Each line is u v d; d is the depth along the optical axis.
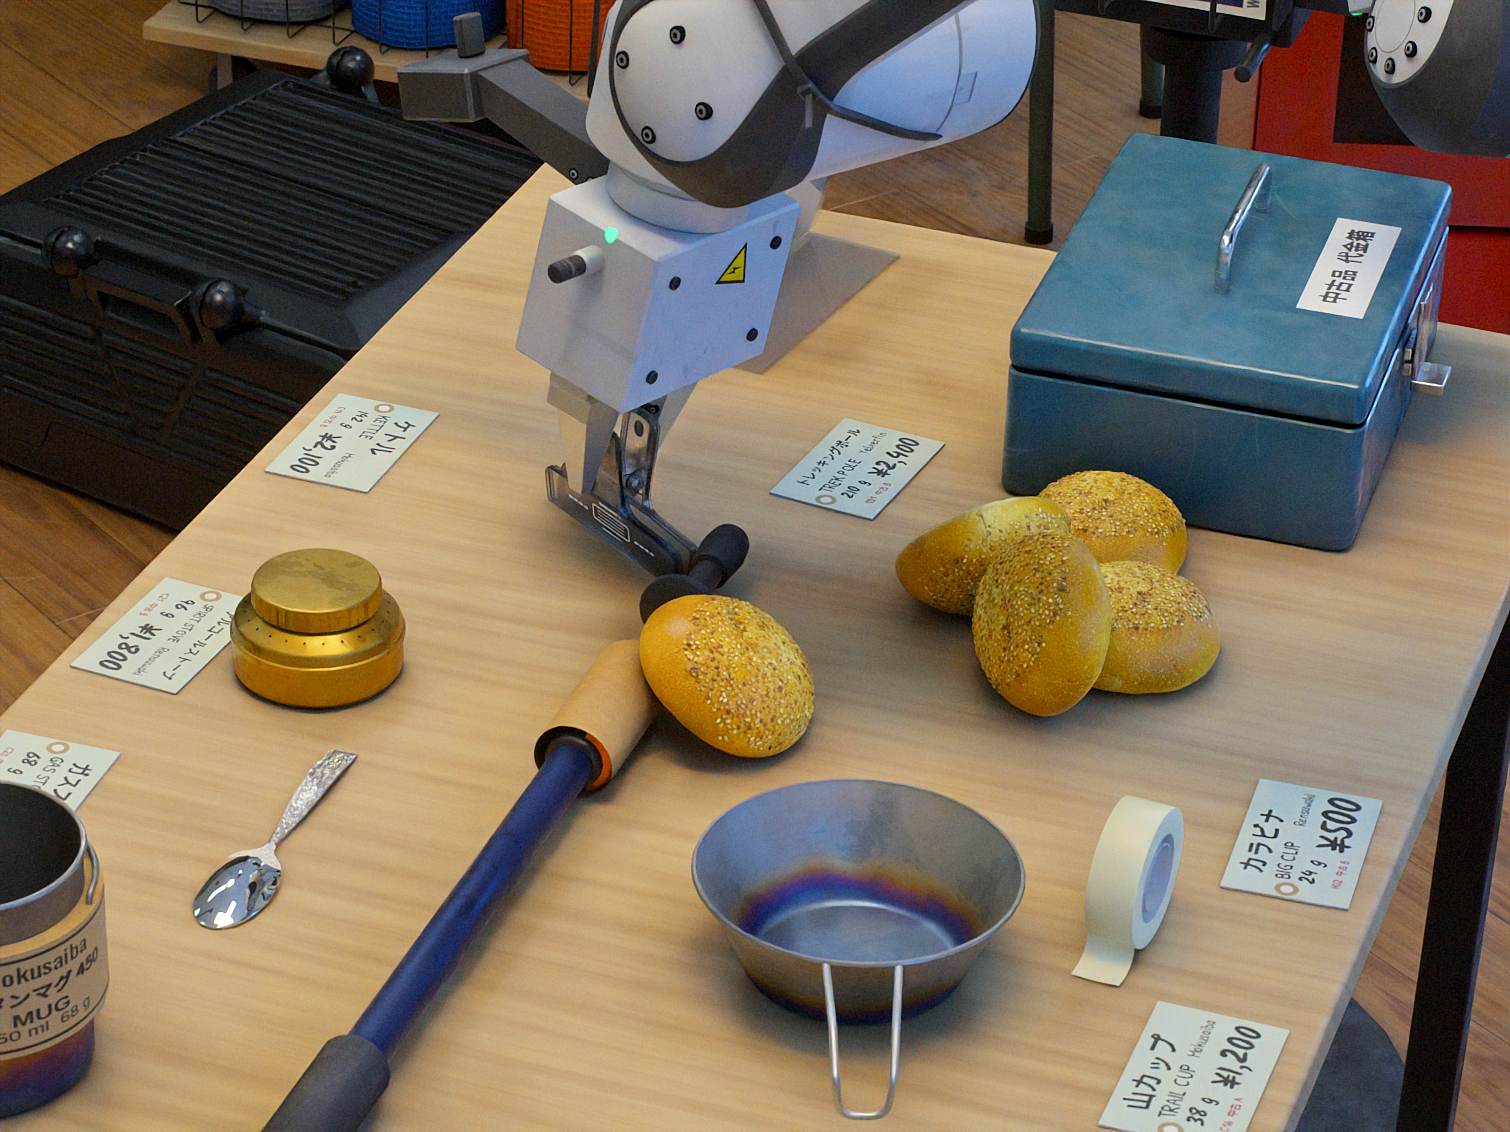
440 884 1.625
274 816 1.664
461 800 1.677
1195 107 2.341
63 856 1.513
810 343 2.028
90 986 1.486
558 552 1.850
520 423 1.952
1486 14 1.783
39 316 3.283
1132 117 4.030
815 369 2.004
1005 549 1.747
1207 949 1.595
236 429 3.205
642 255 1.729
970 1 1.518
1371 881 1.636
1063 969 1.583
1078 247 1.932
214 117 3.456
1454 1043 2.196
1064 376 1.987
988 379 1.999
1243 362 1.836
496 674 1.760
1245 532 1.868
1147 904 1.595
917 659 1.776
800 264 2.102
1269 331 1.862
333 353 3.126
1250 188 1.927
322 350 3.131
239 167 3.363
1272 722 1.737
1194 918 1.613
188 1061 1.523
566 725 1.664
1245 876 1.636
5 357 3.330
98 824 1.657
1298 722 1.737
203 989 1.562
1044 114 3.734
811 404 1.973
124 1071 1.517
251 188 3.328
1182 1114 1.503
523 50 1.827
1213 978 1.579
